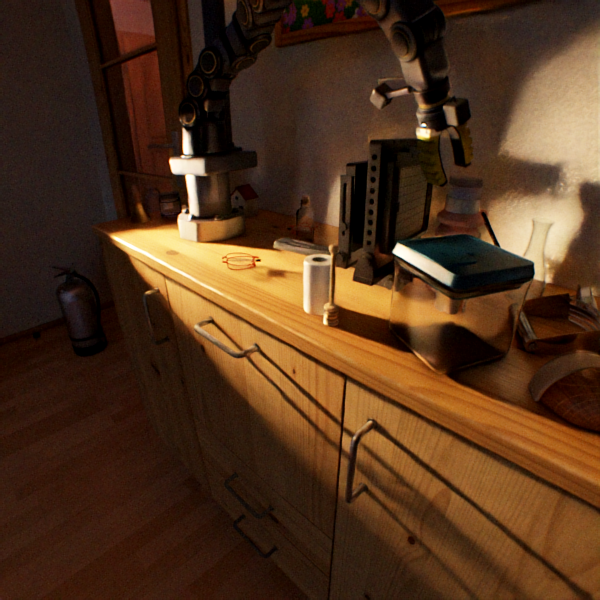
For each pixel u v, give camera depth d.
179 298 0.731
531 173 0.590
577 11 0.478
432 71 0.384
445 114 0.413
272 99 0.943
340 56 0.762
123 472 1.253
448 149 0.677
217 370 0.717
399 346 0.448
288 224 0.954
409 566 0.497
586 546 0.298
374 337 0.466
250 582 0.937
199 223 0.802
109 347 1.982
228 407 0.743
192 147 0.760
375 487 0.489
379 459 0.462
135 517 1.099
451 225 0.536
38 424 1.442
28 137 1.778
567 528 0.305
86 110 1.923
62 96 1.826
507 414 0.338
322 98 0.835
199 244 0.810
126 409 1.548
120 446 1.361
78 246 2.150
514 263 0.367
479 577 0.405
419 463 0.414
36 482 1.194
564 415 0.325
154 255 0.750
